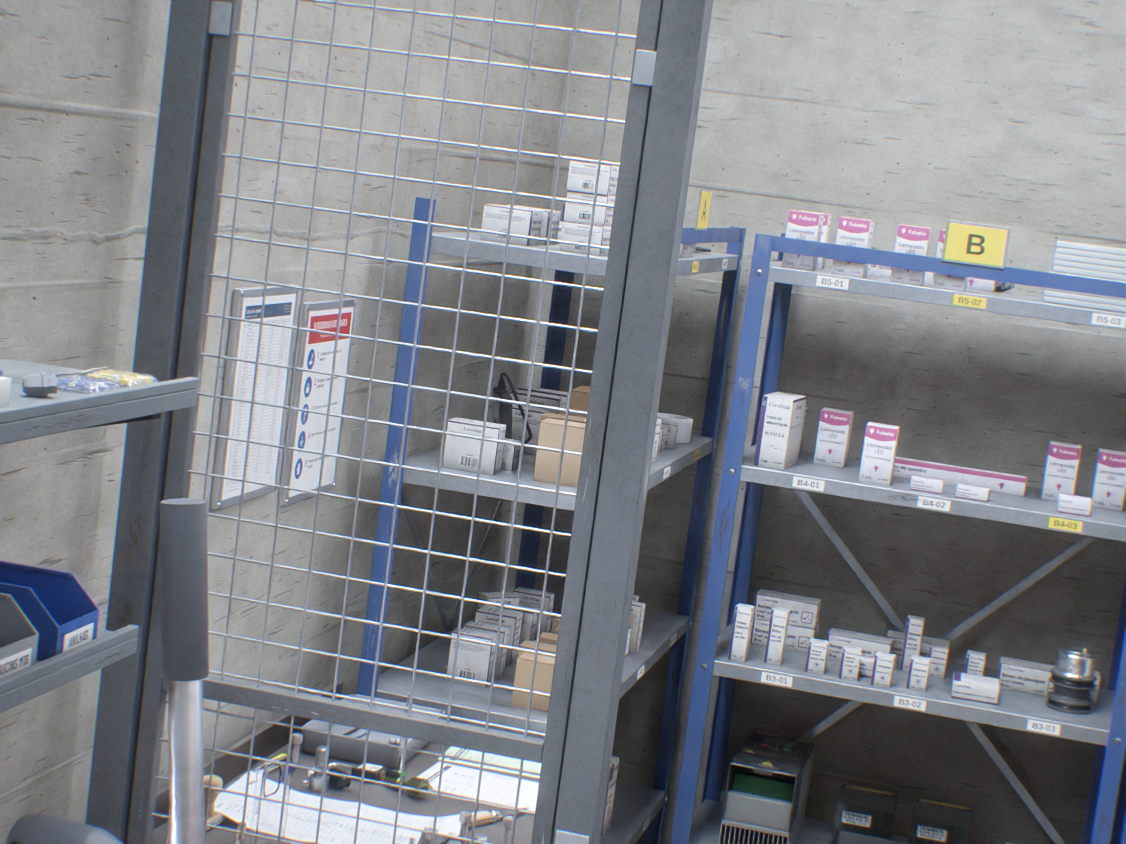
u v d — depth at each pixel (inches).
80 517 105.70
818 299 183.39
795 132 182.59
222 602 126.20
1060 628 181.03
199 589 56.72
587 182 142.85
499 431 145.31
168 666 56.83
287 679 139.64
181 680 56.75
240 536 127.41
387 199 144.51
